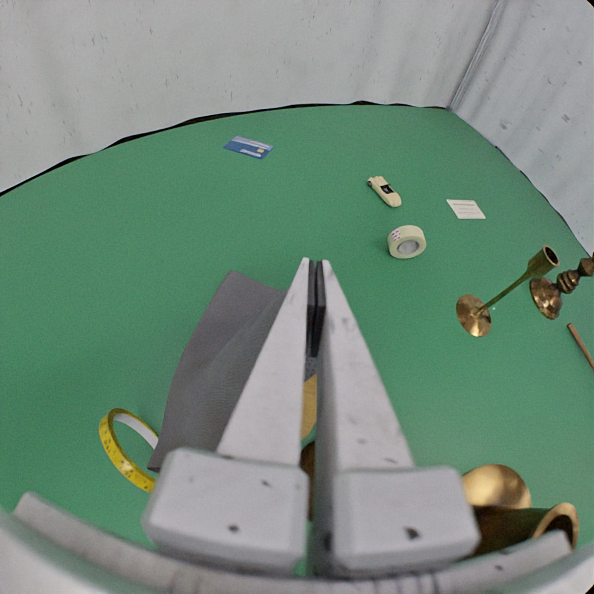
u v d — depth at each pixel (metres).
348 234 0.423
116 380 0.282
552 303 0.393
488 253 0.455
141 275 0.348
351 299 0.370
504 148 0.704
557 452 0.286
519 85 0.543
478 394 0.325
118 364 0.291
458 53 0.594
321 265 0.095
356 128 0.592
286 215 0.425
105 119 0.429
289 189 0.454
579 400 0.332
